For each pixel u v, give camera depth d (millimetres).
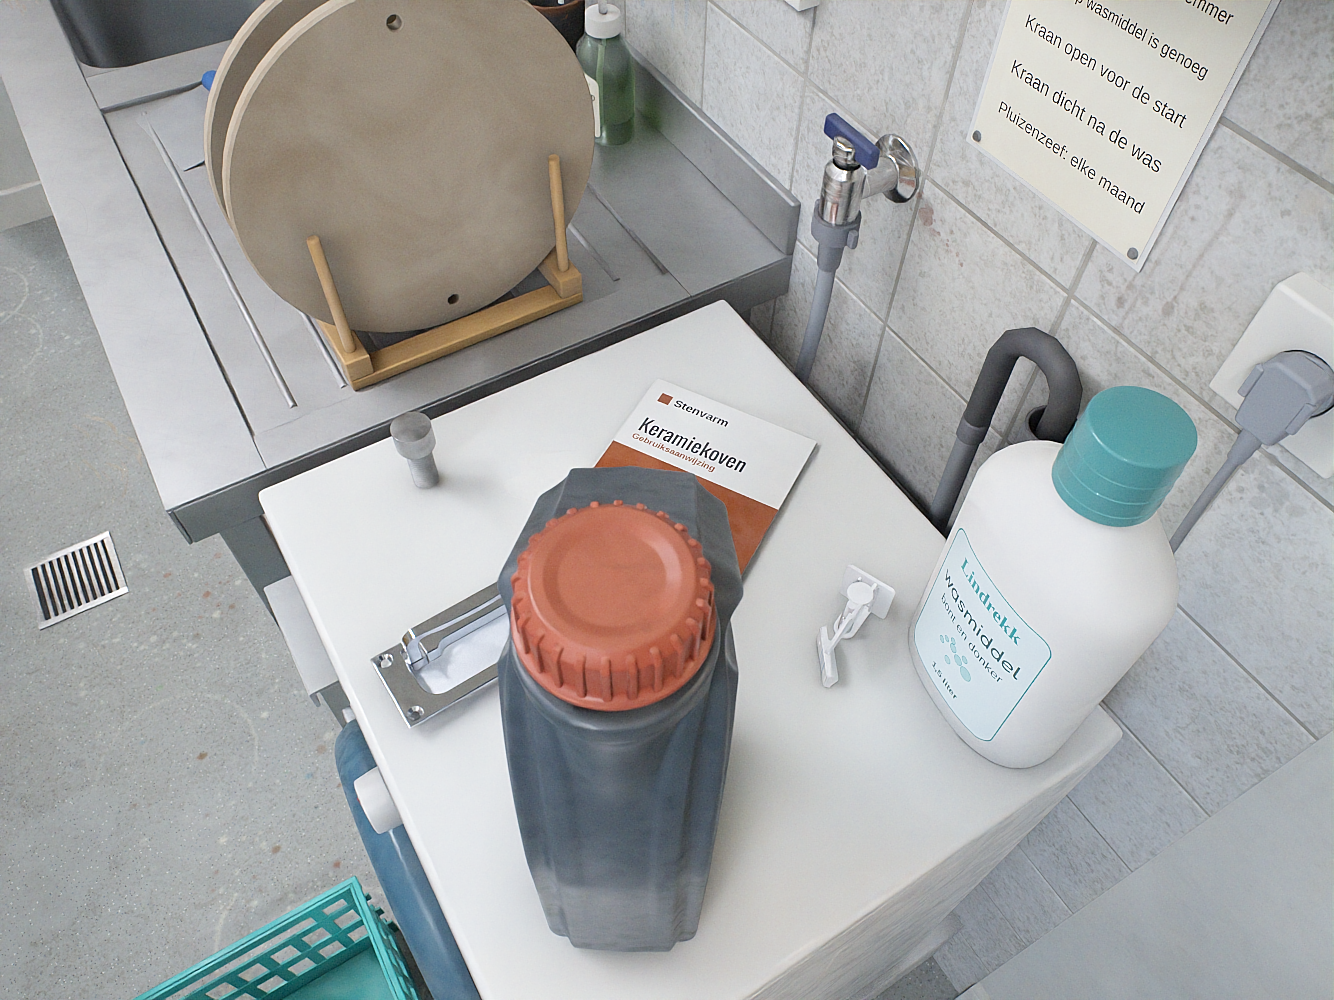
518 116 772
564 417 820
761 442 801
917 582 731
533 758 386
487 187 805
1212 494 592
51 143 1033
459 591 720
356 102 694
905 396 885
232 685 1644
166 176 1014
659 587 309
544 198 844
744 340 877
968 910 1235
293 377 852
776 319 1030
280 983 1379
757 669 686
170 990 1151
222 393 830
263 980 1282
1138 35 542
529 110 774
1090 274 644
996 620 561
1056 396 663
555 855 425
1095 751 656
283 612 784
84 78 1106
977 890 1188
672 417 815
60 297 2189
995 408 744
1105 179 600
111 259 927
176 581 1761
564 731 326
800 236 924
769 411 828
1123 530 489
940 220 747
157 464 784
